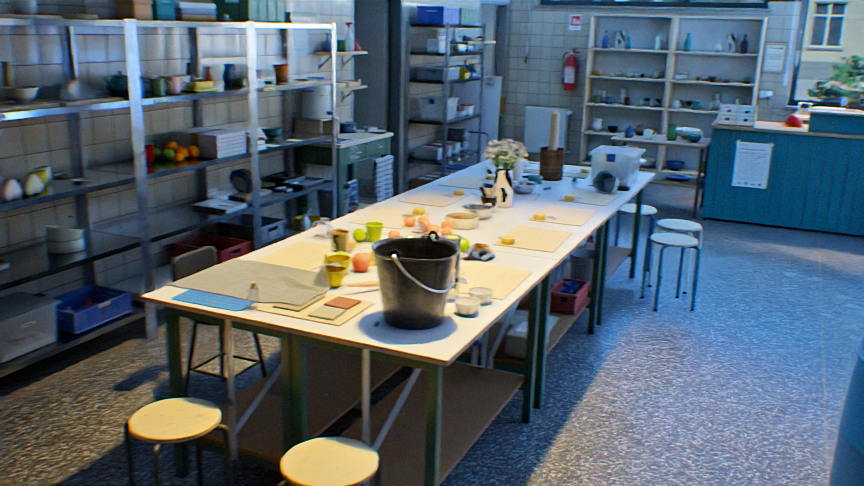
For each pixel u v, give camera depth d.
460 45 8.229
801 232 7.425
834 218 7.311
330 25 5.811
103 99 4.045
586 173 5.692
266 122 6.020
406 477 2.860
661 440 3.601
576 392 4.050
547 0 10.444
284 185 5.941
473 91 8.980
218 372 4.166
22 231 4.212
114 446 3.426
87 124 4.504
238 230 5.496
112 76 4.437
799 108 9.018
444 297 2.732
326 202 6.483
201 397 3.888
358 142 6.421
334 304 2.899
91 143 4.548
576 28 10.201
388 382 4.105
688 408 3.912
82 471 3.232
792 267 6.310
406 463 2.951
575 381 4.176
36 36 4.132
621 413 3.843
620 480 3.273
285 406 2.882
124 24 4.069
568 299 4.504
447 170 8.819
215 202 5.221
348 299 2.955
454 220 4.053
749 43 9.396
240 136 5.057
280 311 2.840
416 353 2.527
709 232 7.332
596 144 10.429
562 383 4.148
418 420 3.272
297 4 6.179
